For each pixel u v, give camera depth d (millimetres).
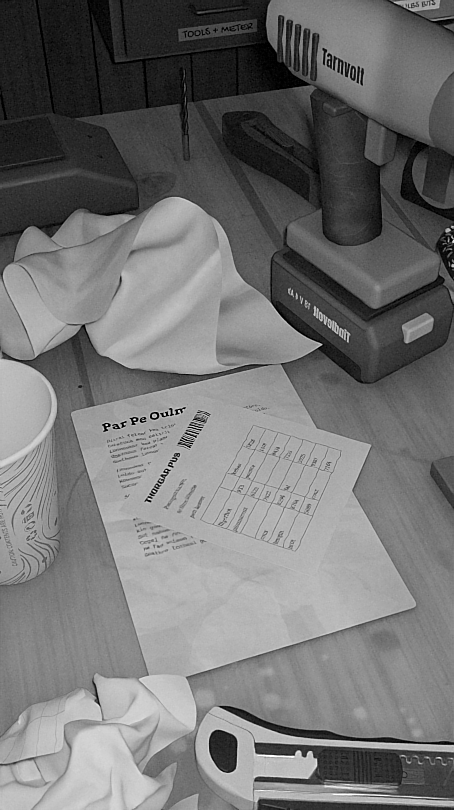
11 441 514
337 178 581
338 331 618
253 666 474
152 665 474
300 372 633
